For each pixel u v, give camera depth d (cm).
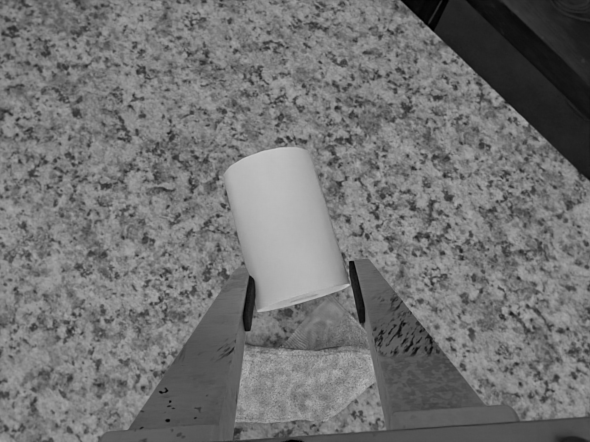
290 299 17.2
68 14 54.3
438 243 49.4
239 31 54.6
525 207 50.7
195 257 48.1
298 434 44.4
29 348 45.4
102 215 48.8
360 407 45.2
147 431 10.6
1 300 46.3
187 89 52.6
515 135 52.7
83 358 45.3
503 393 46.0
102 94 52.0
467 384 11.5
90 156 50.2
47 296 46.6
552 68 63.4
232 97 52.5
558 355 47.1
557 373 46.6
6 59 52.6
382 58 54.4
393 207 50.1
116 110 51.6
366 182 50.7
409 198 50.4
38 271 47.1
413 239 49.4
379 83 53.6
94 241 48.1
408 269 48.6
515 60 151.6
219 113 52.0
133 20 54.4
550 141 145.2
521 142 52.5
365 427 44.8
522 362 46.8
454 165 51.6
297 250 17.0
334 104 52.8
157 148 50.7
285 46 54.3
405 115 52.8
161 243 48.3
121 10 54.7
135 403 44.5
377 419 45.0
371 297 15.7
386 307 15.0
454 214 50.2
